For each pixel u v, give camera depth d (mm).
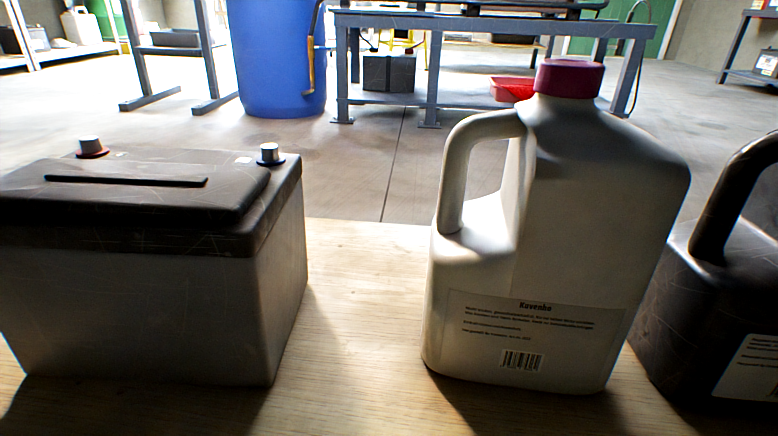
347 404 373
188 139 1760
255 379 376
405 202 1292
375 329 458
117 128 1863
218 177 354
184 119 2024
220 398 374
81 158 417
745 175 318
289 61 1947
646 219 294
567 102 300
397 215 1214
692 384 367
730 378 353
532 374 378
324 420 358
